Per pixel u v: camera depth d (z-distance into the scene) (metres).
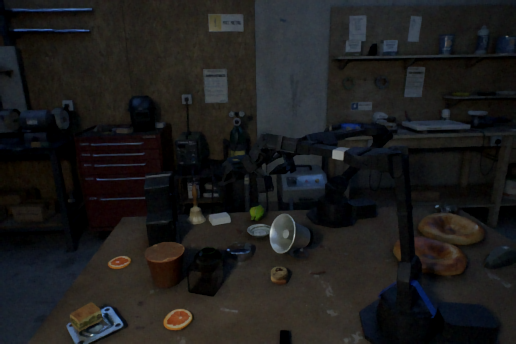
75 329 0.846
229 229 1.401
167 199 1.290
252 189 3.479
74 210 3.066
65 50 3.008
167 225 1.216
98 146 2.759
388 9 3.069
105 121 3.198
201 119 3.251
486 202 3.143
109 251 1.246
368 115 3.324
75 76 3.072
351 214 1.489
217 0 2.977
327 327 0.865
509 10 3.139
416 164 3.519
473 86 3.312
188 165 2.807
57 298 2.277
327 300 0.965
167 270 0.999
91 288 1.035
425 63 3.222
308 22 3.074
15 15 2.901
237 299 0.975
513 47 3.054
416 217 1.483
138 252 1.236
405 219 0.769
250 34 3.071
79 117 3.173
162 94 3.164
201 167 3.036
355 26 3.090
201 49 3.079
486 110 3.387
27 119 2.678
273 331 0.854
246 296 0.987
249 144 3.245
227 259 1.181
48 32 2.881
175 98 3.182
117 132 2.851
